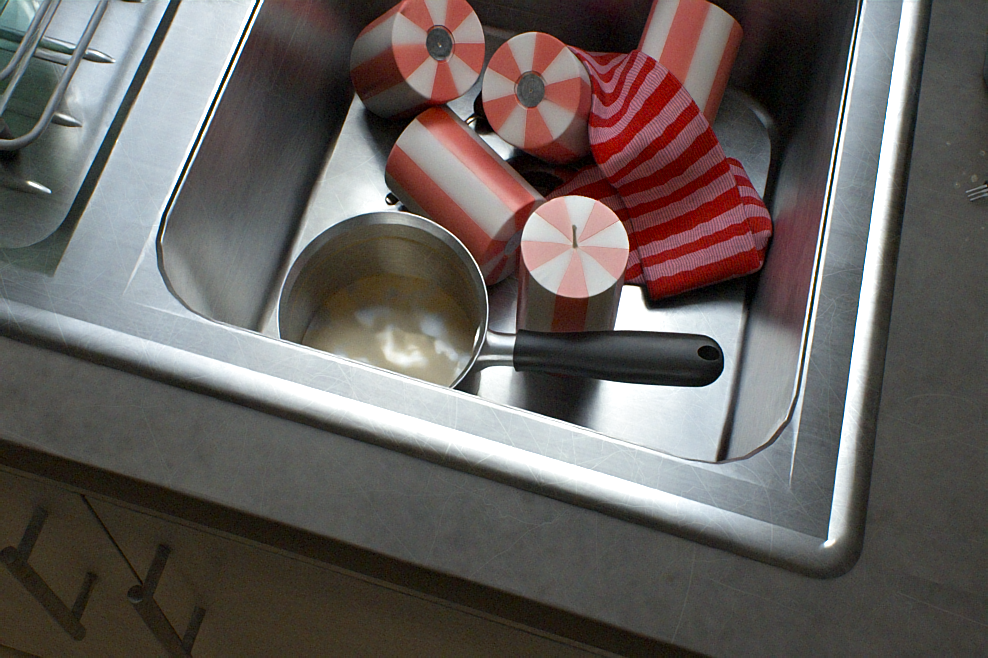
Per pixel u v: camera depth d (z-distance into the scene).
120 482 0.620
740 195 0.850
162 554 0.841
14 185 0.688
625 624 0.582
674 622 0.583
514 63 0.809
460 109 0.929
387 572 0.615
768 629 0.583
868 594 0.592
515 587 0.589
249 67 0.747
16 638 1.283
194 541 0.816
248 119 0.760
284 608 0.889
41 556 0.967
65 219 0.680
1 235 0.676
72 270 0.660
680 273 0.845
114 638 1.145
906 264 0.674
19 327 0.642
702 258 0.845
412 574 0.606
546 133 0.804
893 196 0.689
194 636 0.948
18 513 0.882
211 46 0.729
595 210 0.770
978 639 0.583
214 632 1.013
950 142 0.711
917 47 0.736
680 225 0.863
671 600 0.588
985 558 0.601
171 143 0.698
